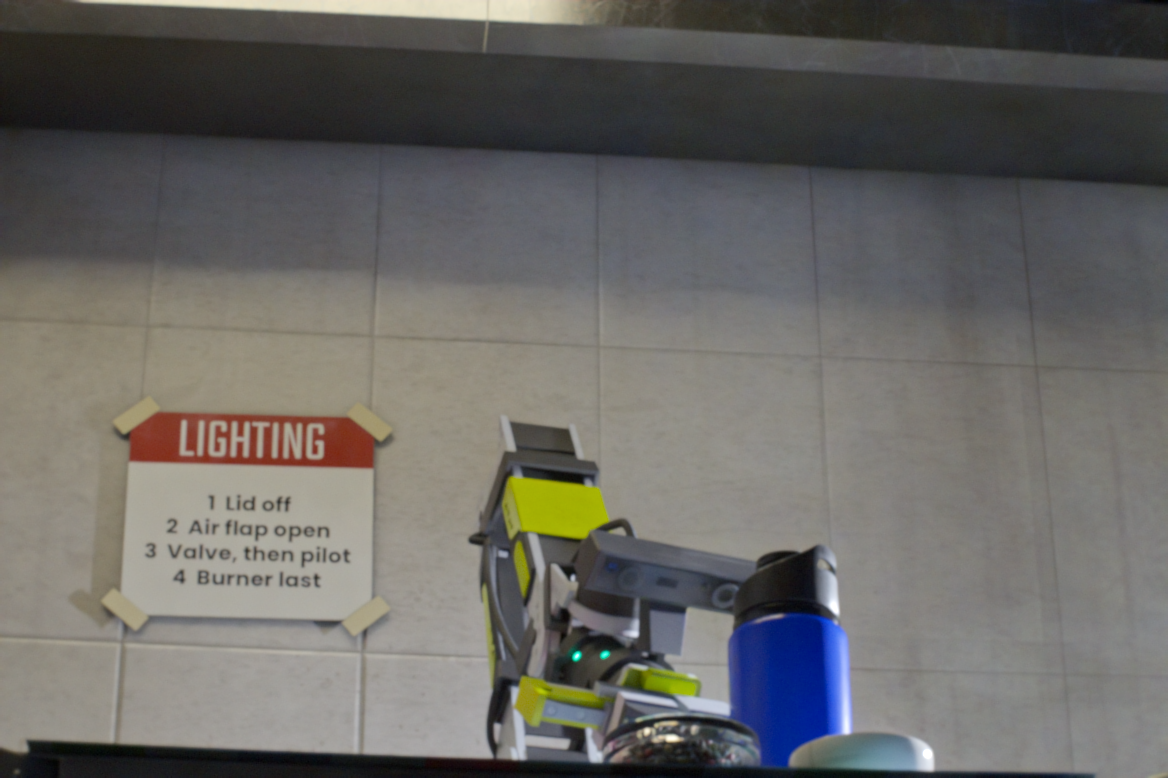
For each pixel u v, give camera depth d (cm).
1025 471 239.7
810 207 251.1
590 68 239.4
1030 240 251.8
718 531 233.8
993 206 253.2
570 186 249.6
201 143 247.9
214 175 246.4
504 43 236.1
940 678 229.0
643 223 248.4
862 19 237.1
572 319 242.7
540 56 237.8
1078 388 244.4
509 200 248.2
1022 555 235.5
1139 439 242.4
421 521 231.4
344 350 238.8
